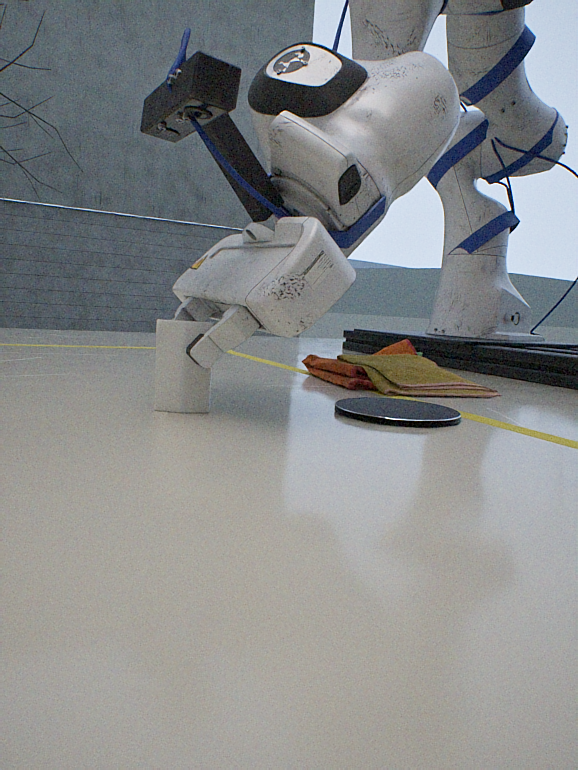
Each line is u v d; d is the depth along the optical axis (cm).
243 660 13.3
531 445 38.1
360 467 30.3
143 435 34.4
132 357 78.0
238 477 27.2
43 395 45.6
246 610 15.5
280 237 41.3
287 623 15.0
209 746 10.7
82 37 806.3
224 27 896.5
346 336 117.4
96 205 847.9
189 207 913.0
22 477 25.3
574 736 11.5
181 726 11.1
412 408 46.6
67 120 814.1
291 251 38.5
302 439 35.8
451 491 27.1
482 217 96.6
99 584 16.4
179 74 36.7
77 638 13.8
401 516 23.4
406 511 24.0
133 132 857.2
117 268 879.7
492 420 46.4
